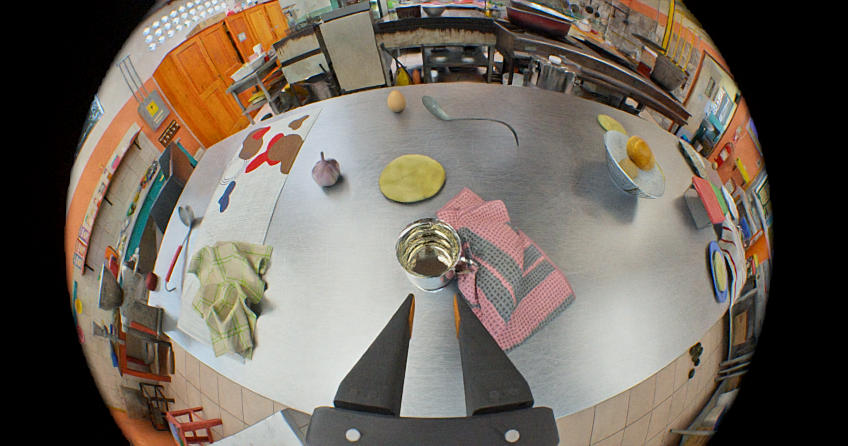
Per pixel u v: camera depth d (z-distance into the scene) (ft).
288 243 1.099
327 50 4.753
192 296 1.010
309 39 3.985
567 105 1.458
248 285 0.998
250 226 1.189
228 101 6.146
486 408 0.252
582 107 1.452
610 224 0.949
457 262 0.719
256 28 5.688
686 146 1.124
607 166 1.073
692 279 0.669
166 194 1.530
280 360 0.826
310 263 1.033
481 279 0.806
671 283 0.719
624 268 0.834
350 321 0.894
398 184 1.138
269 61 4.083
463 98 1.526
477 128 1.339
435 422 0.219
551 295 0.812
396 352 0.381
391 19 4.022
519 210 1.043
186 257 1.180
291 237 1.114
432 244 0.920
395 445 0.186
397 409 0.290
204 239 1.218
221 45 4.166
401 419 0.225
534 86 3.060
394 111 1.454
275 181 1.335
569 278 0.867
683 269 0.723
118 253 1.970
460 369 0.769
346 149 1.371
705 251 0.698
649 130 1.335
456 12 4.168
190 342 0.859
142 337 0.638
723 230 0.589
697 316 0.546
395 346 0.397
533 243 0.952
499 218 0.990
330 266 1.015
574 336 0.752
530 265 0.890
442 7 3.615
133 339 2.170
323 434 0.191
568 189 1.071
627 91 3.231
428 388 0.747
